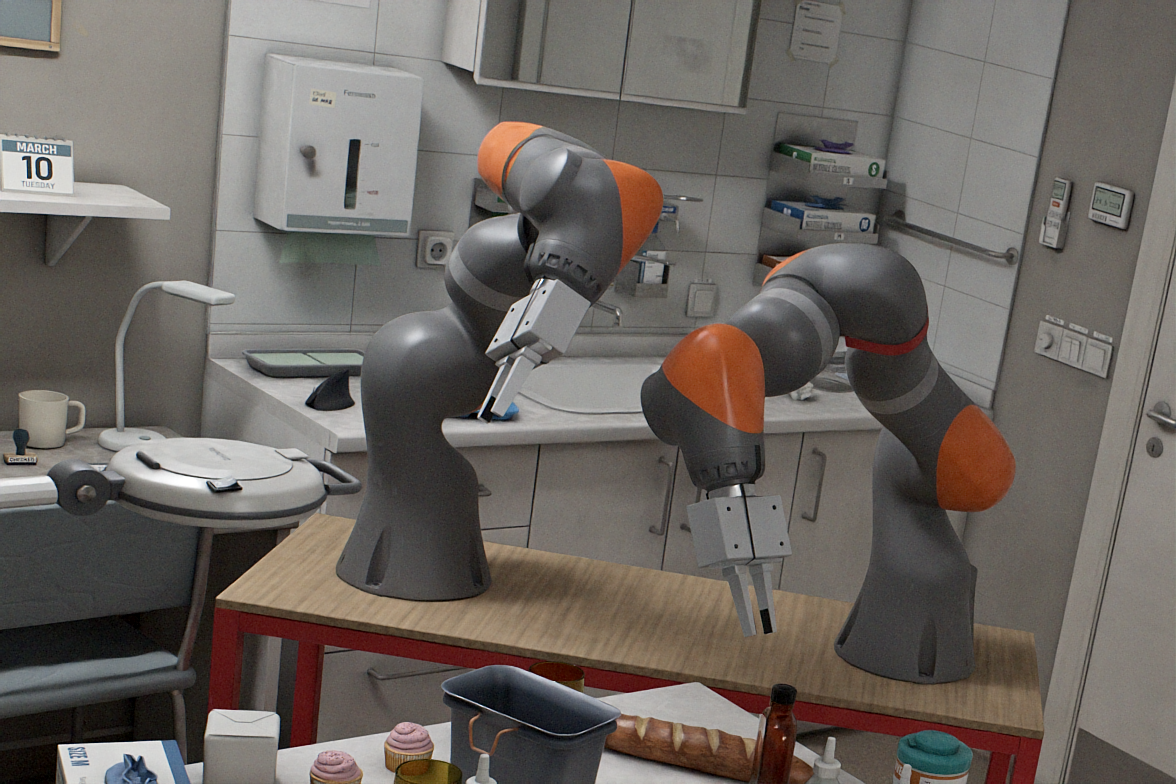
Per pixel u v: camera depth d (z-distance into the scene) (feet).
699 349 7.950
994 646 11.134
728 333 8.020
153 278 12.264
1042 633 15.797
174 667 11.134
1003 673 10.734
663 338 15.331
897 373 9.432
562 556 11.124
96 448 11.896
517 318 7.847
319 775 7.690
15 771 12.680
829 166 15.438
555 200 7.888
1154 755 15.104
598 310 14.808
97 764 7.194
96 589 10.489
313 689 11.197
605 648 9.906
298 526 11.528
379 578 10.045
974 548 16.225
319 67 12.153
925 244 16.233
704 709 9.405
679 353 7.988
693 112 14.831
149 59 11.795
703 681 9.823
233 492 6.147
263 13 12.177
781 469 14.492
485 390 9.987
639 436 13.297
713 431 7.956
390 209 12.832
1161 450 14.758
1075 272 15.198
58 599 10.344
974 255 15.868
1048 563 15.680
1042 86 15.207
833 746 8.002
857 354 9.497
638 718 8.751
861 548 15.423
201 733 12.454
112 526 10.391
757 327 8.432
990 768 11.635
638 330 15.149
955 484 10.014
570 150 7.993
